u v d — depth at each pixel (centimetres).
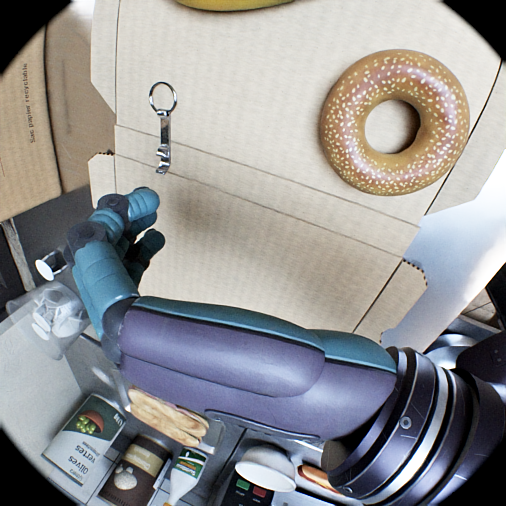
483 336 100.9
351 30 17.4
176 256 34.9
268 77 20.9
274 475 56.9
